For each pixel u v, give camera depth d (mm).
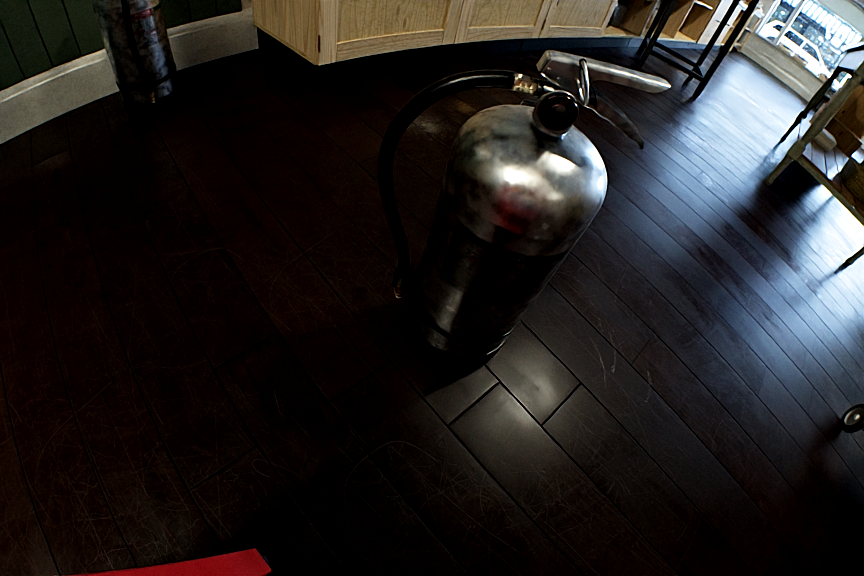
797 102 3725
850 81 930
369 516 498
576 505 549
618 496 565
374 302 691
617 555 510
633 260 888
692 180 1222
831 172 1288
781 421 703
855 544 541
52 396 478
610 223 951
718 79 2528
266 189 802
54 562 354
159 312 601
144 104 840
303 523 476
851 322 1011
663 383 704
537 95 316
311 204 797
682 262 930
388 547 478
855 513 588
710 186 1238
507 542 505
